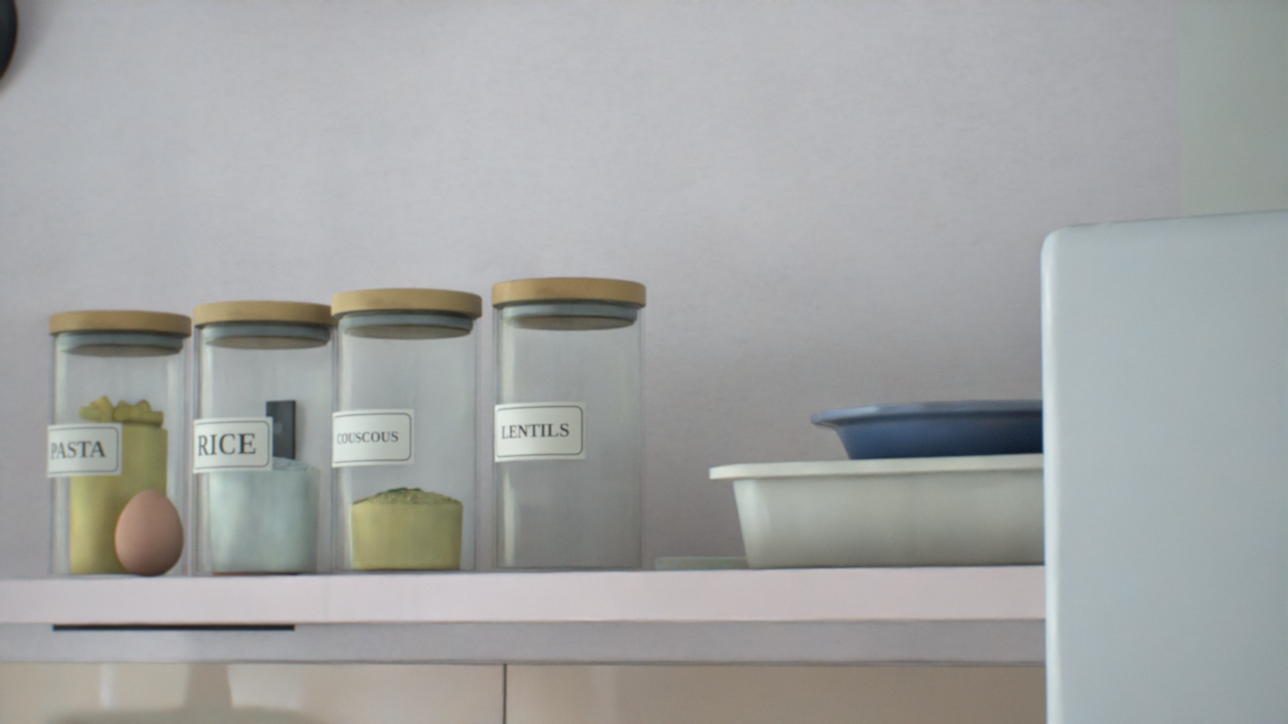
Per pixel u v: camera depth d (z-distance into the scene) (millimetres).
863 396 1927
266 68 2185
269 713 2134
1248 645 1140
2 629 2269
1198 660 1150
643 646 1993
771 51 1979
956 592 1614
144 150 2235
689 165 2003
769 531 1715
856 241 1937
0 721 2257
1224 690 1144
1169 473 1161
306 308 1952
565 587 1736
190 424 2195
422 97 2114
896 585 1632
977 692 1867
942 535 1662
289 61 2175
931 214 1912
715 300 1985
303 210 2158
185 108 2219
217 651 2167
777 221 1967
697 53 2006
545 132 2061
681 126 2008
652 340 2007
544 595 1742
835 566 1696
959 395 1893
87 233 2257
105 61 2260
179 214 2214
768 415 1960
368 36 2141
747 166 1981
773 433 1957
